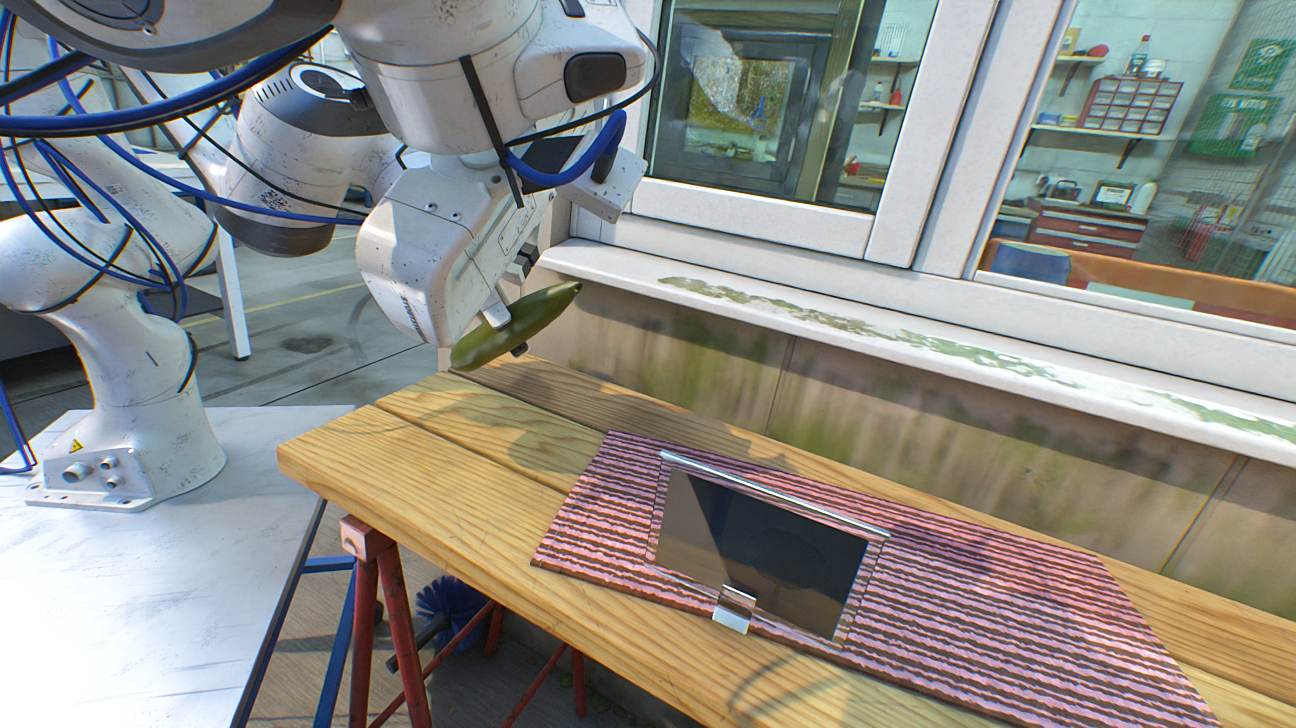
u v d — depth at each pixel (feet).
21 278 1.850
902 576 1.731
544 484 2.016
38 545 2.164
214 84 0.810
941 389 2.156
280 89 1.401
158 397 2.358
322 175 1.529
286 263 11.679
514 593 1.571
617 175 0.896
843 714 1.306
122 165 2.109
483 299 1.077
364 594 2.090
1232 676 1.537
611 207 0.880
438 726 3.456
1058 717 1.345
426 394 2.479
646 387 2.823
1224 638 1.657
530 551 1.675
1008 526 2.050
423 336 0.997
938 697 1.363
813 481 2.158
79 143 1.982
